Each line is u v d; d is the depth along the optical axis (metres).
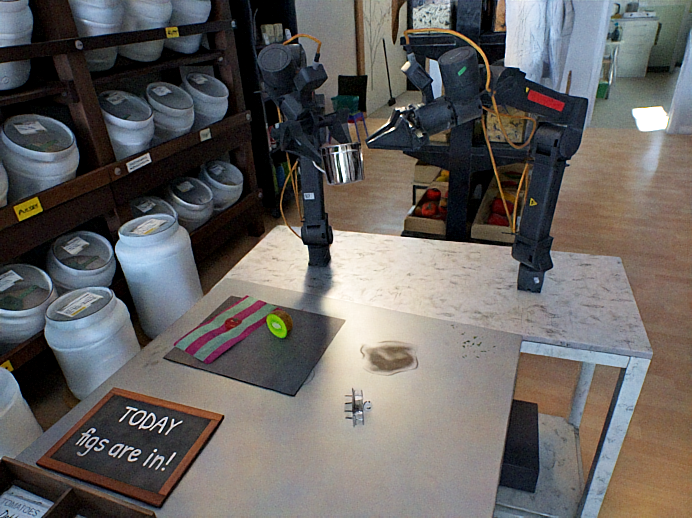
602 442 1.100
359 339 0.931
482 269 1.258
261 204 3.342
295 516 0.621
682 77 4.751
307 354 0.897
